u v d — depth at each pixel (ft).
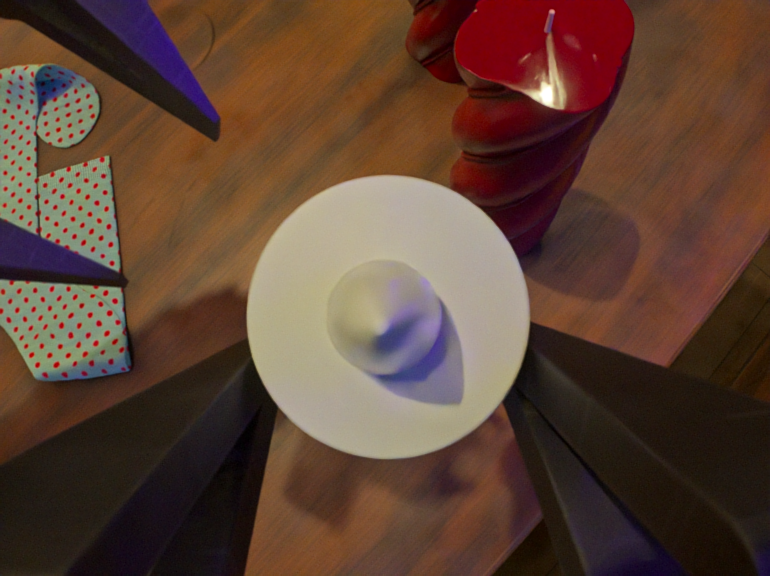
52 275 0.322
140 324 1.388
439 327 0.270
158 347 1.370
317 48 1.527
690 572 0.167
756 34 1.439
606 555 0.258
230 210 1.437
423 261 0.296
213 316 1.377
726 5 1.466
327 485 1.266
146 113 1.526
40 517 0.167
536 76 0.730
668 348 1.273
